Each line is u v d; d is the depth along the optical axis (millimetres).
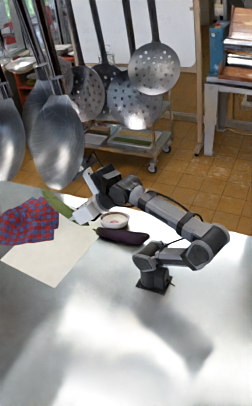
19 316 1079
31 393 868
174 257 925
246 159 3223
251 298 1040
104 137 3356
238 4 7654
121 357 941
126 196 929
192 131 3731
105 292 1126
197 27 2660
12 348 986
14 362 948
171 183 3049
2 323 1061
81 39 3188
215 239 793
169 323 1011
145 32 2882
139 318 1037
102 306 1084
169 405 814
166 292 1101
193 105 4249
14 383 893
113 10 2860
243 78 2641
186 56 2870
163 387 856
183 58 2894
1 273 1231
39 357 959
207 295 1072
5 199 1582
